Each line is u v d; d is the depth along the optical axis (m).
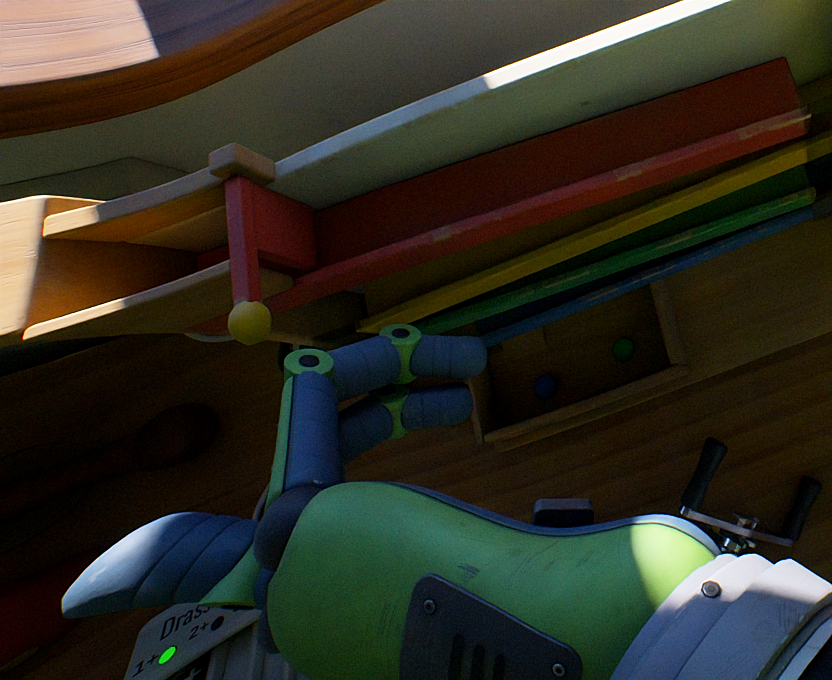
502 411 0.486
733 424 0.480
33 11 0.288
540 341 0.495
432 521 0.144
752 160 0.298
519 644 0.129
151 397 0.526
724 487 0.470
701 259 0.420
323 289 0.250
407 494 0.149
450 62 0.406
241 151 0.215
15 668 0.486
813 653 0.120
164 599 0.182
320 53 0.353
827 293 0.486
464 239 0.253
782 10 0.247
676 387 0.480
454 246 0.256
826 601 0.134
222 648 0.456
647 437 0.483
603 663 0.128
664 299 0.471
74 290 0.218
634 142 0.268
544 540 0.146
